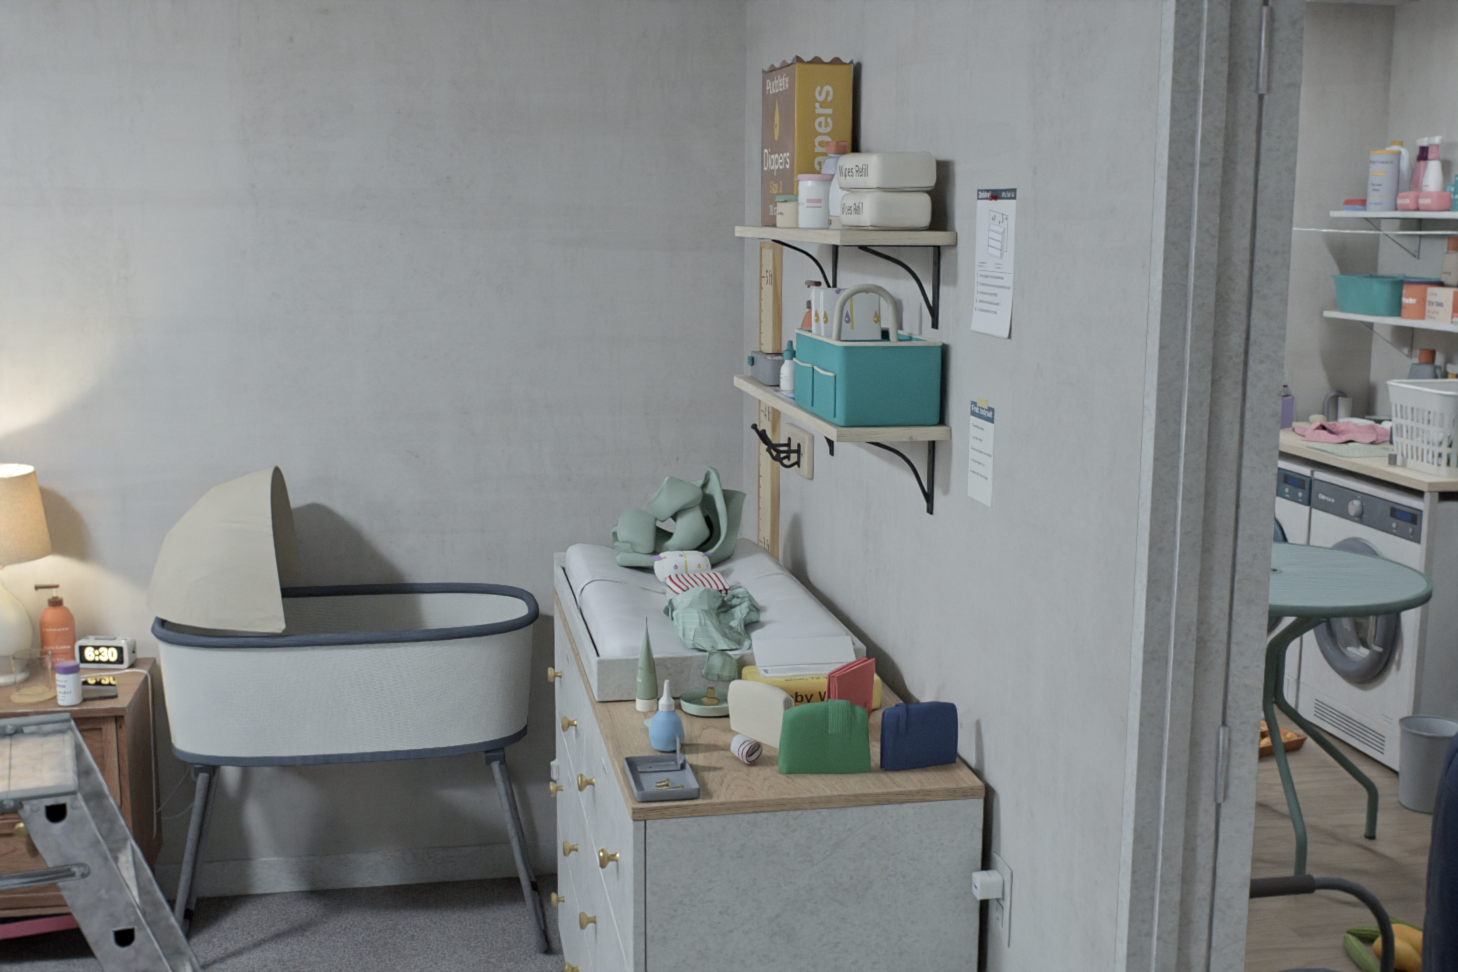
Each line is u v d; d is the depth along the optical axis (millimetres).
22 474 3482
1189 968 1862
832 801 2201
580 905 2969
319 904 3889
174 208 3653
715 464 3994
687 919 2196
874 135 2778
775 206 2973
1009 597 2189
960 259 2352
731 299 3933
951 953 2282
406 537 3879
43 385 3662
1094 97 1870
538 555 3948
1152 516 1757
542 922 3762
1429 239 5682
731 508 3286
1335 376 6041
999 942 2259
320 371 3775
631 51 3788
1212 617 1792
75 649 3677
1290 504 5374
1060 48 1965
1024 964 2164
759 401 3694
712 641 2650
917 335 2517
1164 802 1806
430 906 3885
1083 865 1959
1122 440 1820
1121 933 1854
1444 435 4645
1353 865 4162
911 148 2572
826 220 2670
